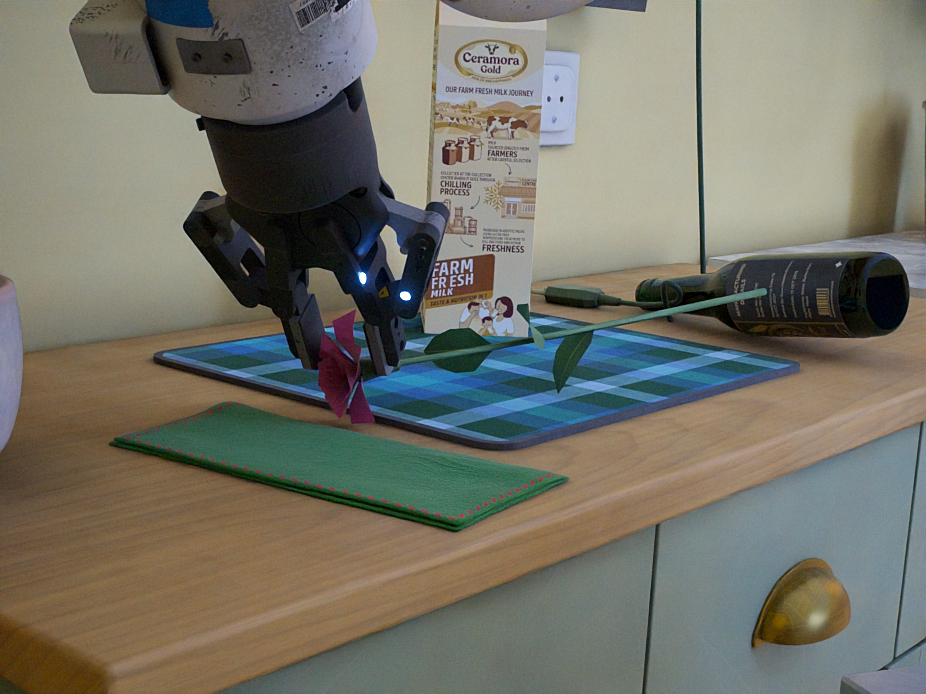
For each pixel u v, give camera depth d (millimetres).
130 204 971
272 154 651
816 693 927
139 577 538
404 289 721
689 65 1474
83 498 626
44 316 934
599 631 711
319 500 641
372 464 692
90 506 616
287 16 598
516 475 678
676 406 855
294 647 523
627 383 892
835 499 899
